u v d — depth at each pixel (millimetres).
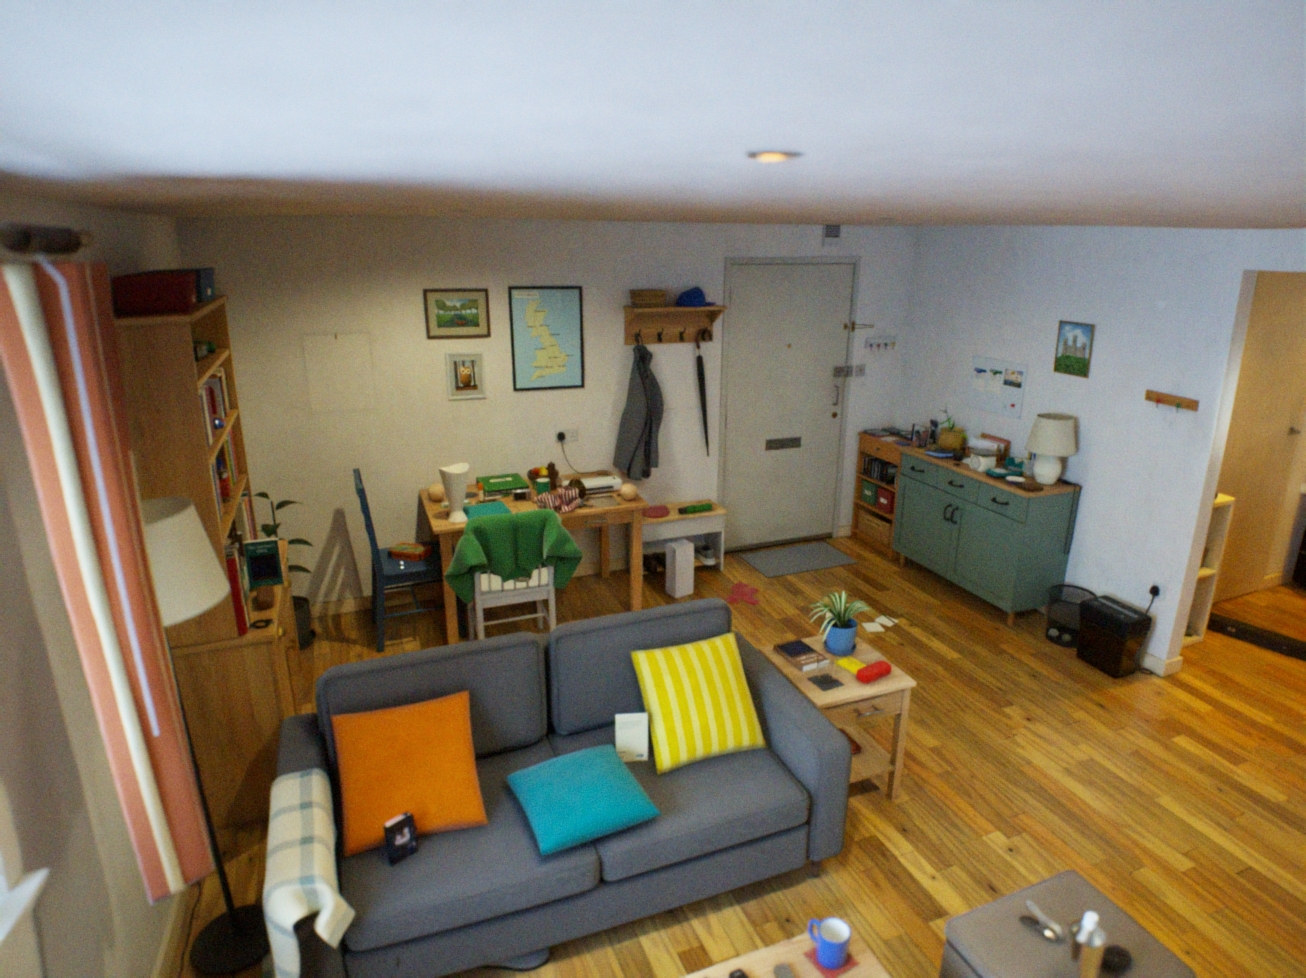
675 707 2709
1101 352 4303
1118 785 3285
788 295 5333
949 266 5313
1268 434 4724
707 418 5357
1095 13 399
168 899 2474
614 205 2764
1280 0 396
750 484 5641
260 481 4391
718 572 5390
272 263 4117
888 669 3083
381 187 1931
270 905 1931
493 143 1037
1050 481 4503
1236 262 3543
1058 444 4376
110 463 1406
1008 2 388
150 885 1630
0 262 1273
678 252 4950
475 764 2507
